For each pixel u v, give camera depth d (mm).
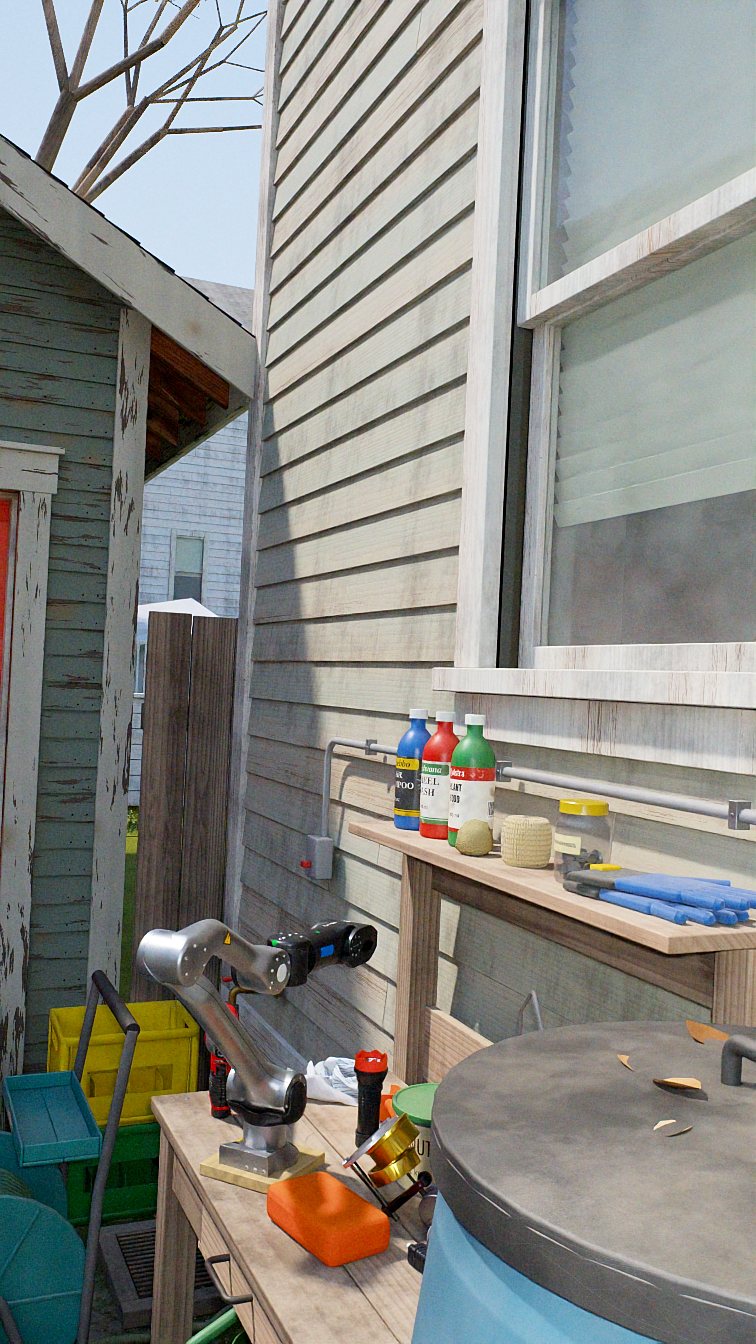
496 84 2119
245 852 3487
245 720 3500
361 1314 1322
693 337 1801
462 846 1754
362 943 1874
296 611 3125
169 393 4028
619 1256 646
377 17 2795
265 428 3485
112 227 3377
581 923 1656
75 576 3586
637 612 2512
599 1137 795
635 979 1654
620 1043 1017
